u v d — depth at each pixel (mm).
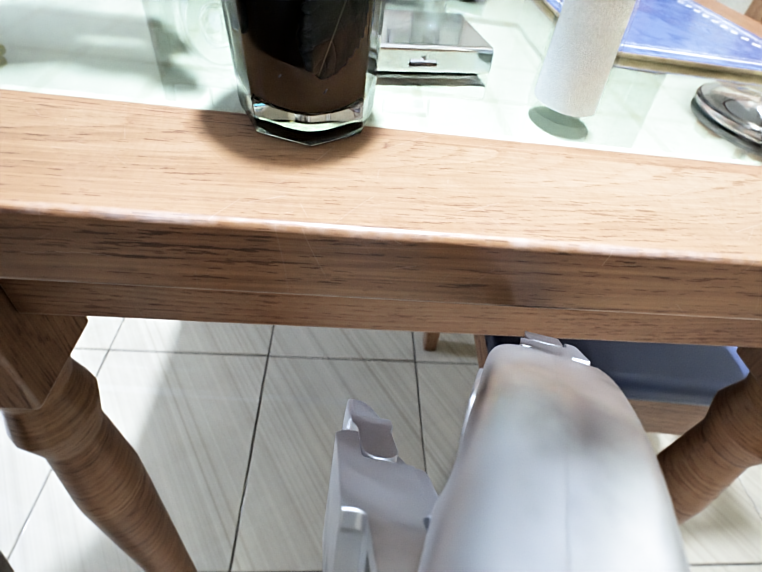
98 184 139
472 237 145
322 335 1061
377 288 156
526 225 153
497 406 71
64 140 153
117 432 369
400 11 266
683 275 159
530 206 161
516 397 73
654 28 352
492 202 160
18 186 133
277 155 163
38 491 759
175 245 139
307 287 154
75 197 133
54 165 143
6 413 279
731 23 402
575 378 82
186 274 148
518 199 164
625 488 55
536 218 156
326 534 104
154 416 874
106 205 133
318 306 246
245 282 151
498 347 102
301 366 995
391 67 230
